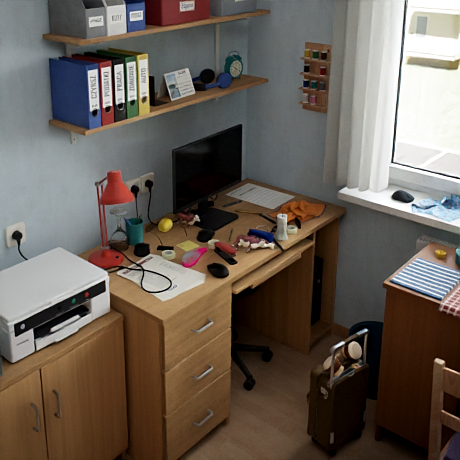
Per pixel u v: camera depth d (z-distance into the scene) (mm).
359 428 2746
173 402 2509
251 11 3080
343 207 3273
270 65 3413
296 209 3181
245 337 3477
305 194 3444
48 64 2557
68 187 2751
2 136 2464
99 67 2440
